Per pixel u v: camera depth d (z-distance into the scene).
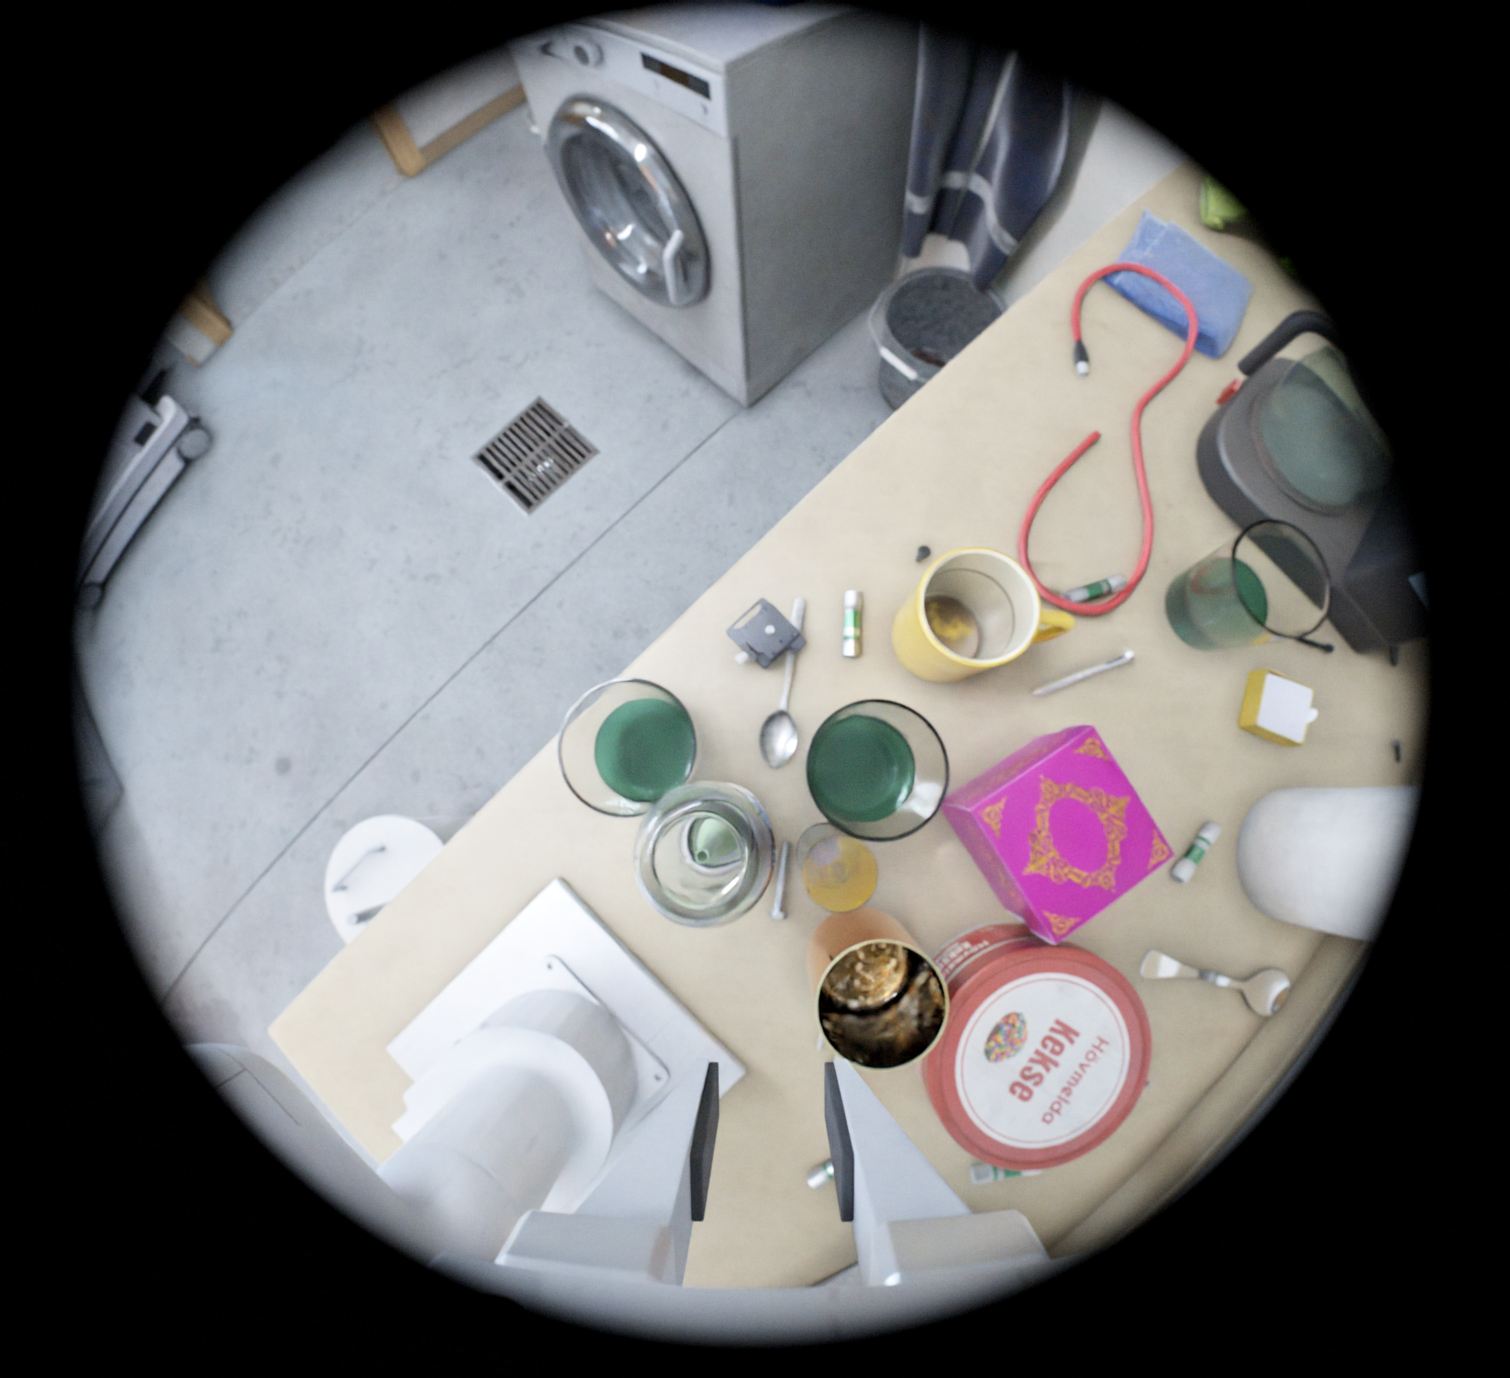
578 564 1.434
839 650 0.467
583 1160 0.336
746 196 0.888
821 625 0.471
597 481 1.467
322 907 1.319
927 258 1.397
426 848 0.937
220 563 1.473
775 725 0.456
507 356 1.538
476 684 1.394
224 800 1.367
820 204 1.036
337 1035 0.429
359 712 1.392
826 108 0.838
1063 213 1.043
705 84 0.694
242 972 1.296
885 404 1.478
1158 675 0.456
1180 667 0.456
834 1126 0.094
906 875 0.438
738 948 0.434
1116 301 0.513
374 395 1.536
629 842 0.449
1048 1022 0.353
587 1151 0.337
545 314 1.556
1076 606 0.451
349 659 1.415
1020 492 0.484
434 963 0.438
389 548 1.458
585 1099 0.342
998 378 0.502
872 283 1.433
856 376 1.493
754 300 1.134
